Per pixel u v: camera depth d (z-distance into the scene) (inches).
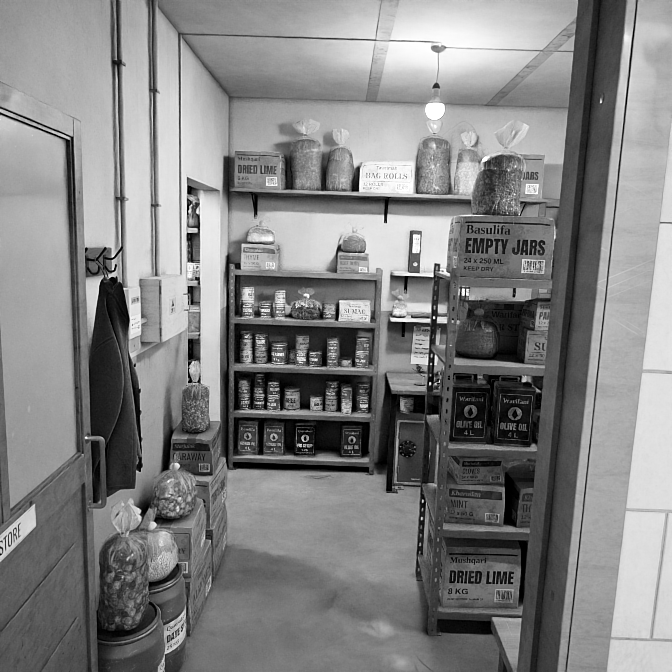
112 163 87.52
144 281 100.94
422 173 164.95
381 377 183.17
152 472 111.97
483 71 137.30
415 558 131.58
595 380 23.44
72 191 64.94
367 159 173.07
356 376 183.23
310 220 176.02
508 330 108.59
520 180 100.33
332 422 185.63
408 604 114.69
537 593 27.41
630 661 25.47
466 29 111.05
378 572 125.47
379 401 184.37
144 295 101.31
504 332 108.64
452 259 103.65
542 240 96.44
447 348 97.67
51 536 62.79
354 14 105.64
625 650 25.39
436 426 111.98
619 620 25.16
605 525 24.38
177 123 120.15
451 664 98.68
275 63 136.70
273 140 172.58
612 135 22.01
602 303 22.96
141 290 101.19
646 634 25.25
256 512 151.03
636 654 25.41
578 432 24.09
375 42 119.60
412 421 167.37
